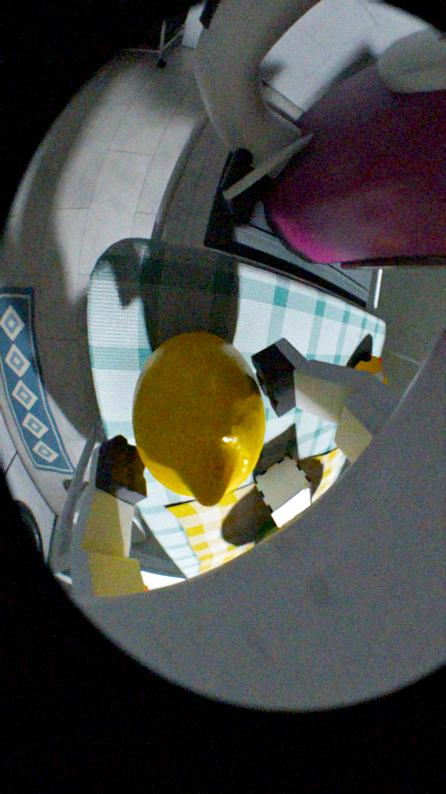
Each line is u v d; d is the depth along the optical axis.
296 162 0.067
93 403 0.501
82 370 0.440
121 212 0.414
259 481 0.153
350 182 0.054
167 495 0.098
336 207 0.069
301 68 0.364
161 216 0.070
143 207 0.481
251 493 0.163
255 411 0.055
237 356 0.064
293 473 0.159
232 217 0.099
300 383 0.052
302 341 0.149
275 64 0.338
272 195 0.090
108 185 0.308
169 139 0.406
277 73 0.406
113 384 0.063
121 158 0.291
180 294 0.081
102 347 0.056
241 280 0.102
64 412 0.351
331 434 0.237
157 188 0.489
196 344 0.053
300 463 0.206
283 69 0.376
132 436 0.075
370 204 0.058
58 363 0.319
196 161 0.549
